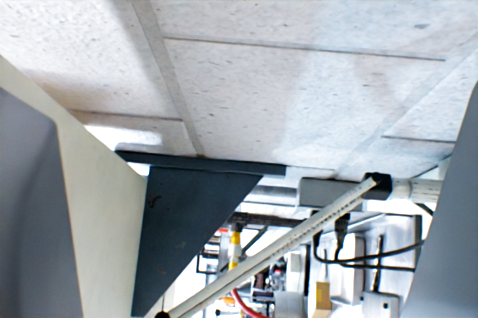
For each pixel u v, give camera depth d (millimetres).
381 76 368
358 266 793
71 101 504
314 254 802
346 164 695
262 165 713
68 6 305
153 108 503
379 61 343
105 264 540
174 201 717
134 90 452
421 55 335
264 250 508
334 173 766
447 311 81
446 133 497
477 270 72
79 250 450
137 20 318
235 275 496
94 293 508
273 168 712
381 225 1281
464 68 343
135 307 688
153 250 703
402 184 559
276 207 1205
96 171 481
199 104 474
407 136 530
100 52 372
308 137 557
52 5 306
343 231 795
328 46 334
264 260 526
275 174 710
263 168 712
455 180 83
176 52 358
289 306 2208
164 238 706
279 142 592
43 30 342
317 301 1926
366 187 546
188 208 715
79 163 432
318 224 559
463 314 76
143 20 320
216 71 387
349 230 1522
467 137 79
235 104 464
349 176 763
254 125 529
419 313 94
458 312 77
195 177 723
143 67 394
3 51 387
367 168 693
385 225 1264
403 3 267
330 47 335
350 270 1624
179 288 9913
